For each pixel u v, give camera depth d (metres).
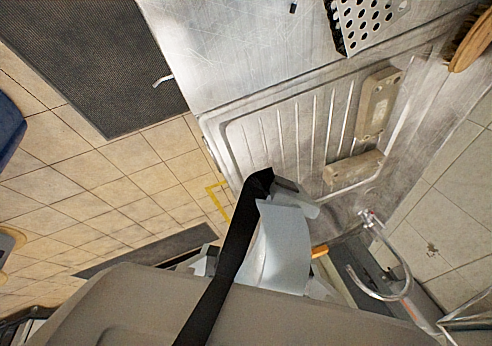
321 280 0.159
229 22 0.317
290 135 0.534
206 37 0.322
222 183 1.979
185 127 1.436
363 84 0.477
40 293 2.438
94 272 2.460
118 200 1.752
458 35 0.449
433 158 0.651
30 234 1.748
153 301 0.114
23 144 1.230
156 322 0.104
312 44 0.376
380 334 0.116
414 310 0.931
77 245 2.023
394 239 1.020
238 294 0.125
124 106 1.220
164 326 0.103
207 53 0.338
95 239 2.038
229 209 2.342
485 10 0.409
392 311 1.869
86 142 1.318
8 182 1.374
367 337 0.113
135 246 2.330
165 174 1.693
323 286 0.153
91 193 1.620
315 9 0.338
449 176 0.641
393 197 0.882
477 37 0.424
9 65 0.979
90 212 1.760
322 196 0.827
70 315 0.099
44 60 0.990
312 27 0.356
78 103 1.148
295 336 0.107
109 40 0.996
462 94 0.520
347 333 0.113
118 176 1.574
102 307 0.108
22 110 1.111
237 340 0.101
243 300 0.122
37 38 0.936
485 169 0.552
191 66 0.344
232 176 0.574
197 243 2.694
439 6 0.399
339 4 0.308
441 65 0.503
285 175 0.649
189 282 0.129
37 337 0.090
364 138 0.588
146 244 2.366
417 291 0.957
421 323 0.923
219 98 0.398
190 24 0.305
